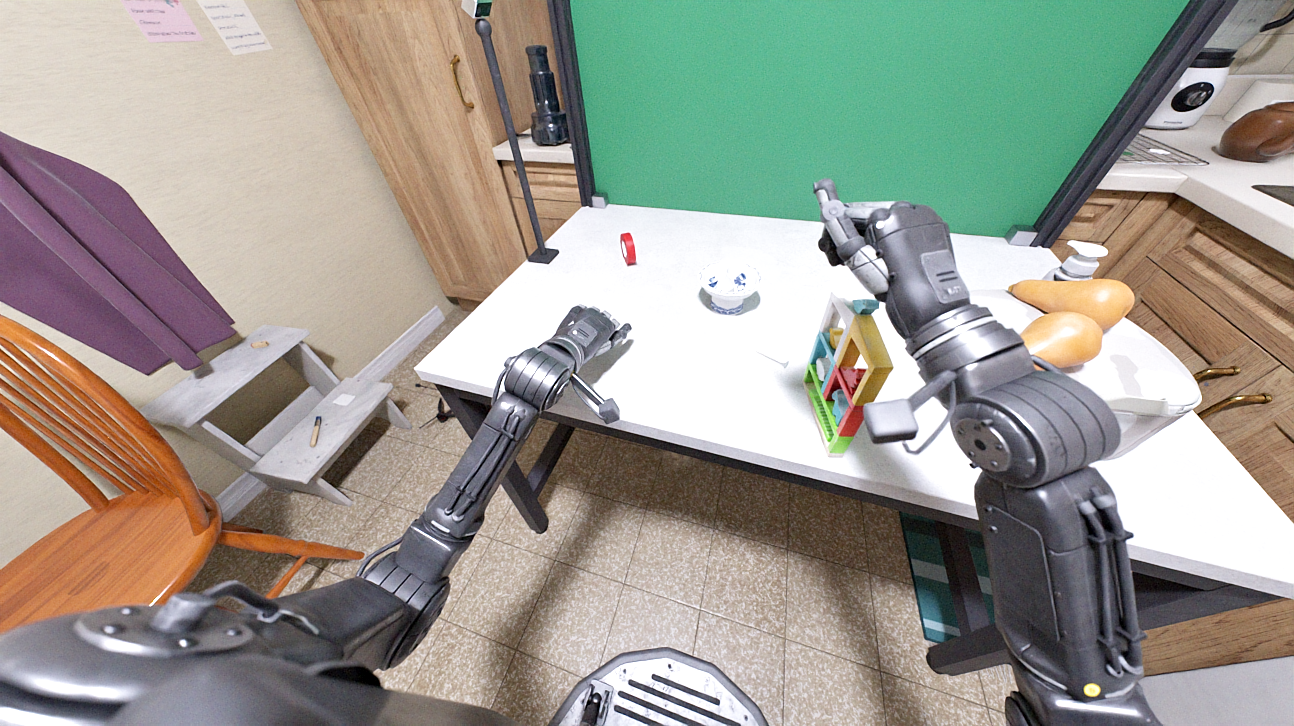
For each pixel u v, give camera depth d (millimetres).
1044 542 248
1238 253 785
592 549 1190
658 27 859
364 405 1349
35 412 765
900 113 828
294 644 207
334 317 1556
